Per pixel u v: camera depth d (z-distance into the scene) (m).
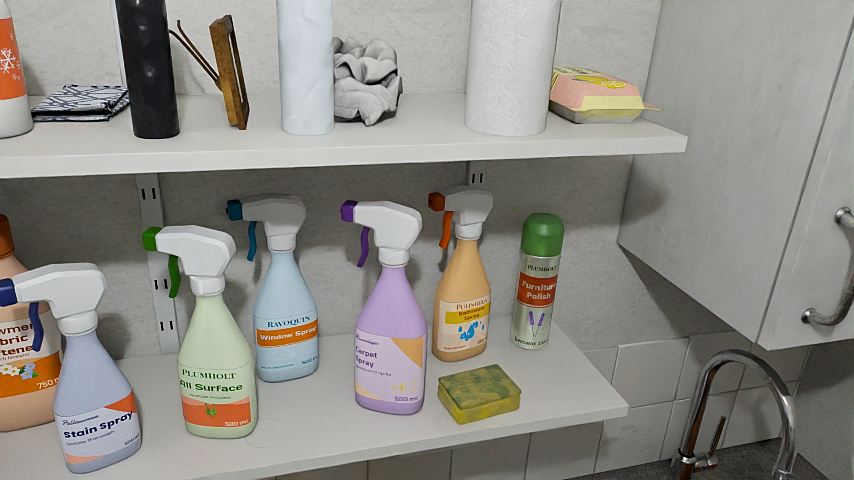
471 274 0.854
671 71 0.885
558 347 0.947
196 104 0.711
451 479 1.151
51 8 0.695
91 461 0.670
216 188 0.825
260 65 0.780
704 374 1.126
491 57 0.621
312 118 0.603
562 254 1.026
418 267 0.959
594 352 1.126
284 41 0.579
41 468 0.680
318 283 0.922
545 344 0.941
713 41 0.804
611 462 1.259
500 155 0.629
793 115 0.697
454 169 0.911
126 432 0.685
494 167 0.928
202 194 0.823
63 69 0.721
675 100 0.881
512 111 0.635
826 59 0.653
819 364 1.283
